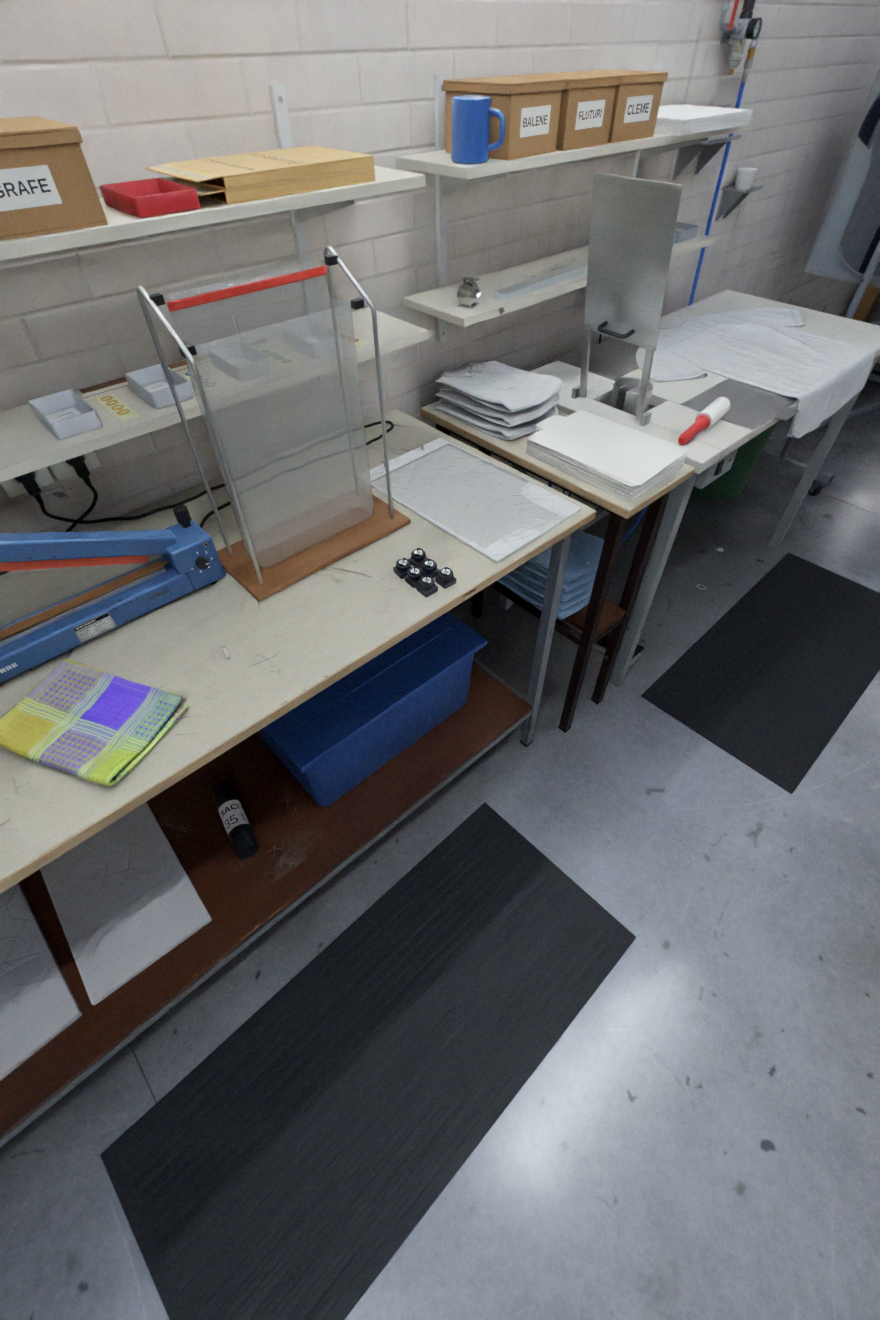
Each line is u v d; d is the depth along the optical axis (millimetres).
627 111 1350
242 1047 1345
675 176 1918
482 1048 1338
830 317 2061
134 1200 1170
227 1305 1073
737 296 2229
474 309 1387
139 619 1027
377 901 1568
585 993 1415
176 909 1335
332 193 998
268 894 1371
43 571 1121
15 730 842
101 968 1252
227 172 908
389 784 1569
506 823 1719
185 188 896
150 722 855
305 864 1420
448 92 1208
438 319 1586
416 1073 1307
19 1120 1091
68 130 747
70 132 748
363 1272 1100
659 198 1158
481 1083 1296
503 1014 1384
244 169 927
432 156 1248
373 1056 1329
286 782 1575
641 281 1291
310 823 1493
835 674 2100
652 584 1721
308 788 1492
